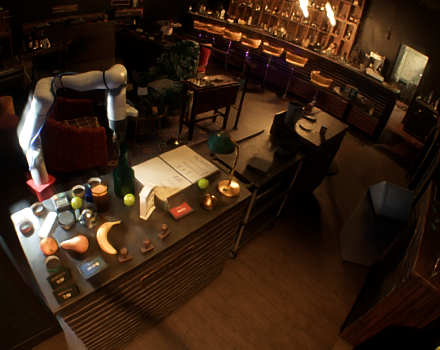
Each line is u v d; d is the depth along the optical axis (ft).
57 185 7.918
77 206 3.620
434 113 16.434
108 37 17.677
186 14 21.741
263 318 5.946
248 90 17.579
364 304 5.571
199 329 5.488
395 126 19.328
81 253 3.176
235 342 5.370
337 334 5.753
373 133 15.030
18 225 3.149
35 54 10.416
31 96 11.485
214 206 4.218
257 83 18.982
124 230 3.623
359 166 12.562
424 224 4.978
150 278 3.763
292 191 7.907
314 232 8.505
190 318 5.661
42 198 4.512
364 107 9.206
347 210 9.697
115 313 3.609
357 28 19.266
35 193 7.449
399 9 16.535
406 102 27.457
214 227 4.458
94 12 21.721
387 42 18.734
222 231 4.864
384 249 7.069
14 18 16.118
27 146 3.718
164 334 5.236
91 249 3.262
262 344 5.408
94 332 3.455
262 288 6.612
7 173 7.766
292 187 7.856
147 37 13.359
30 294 3.461
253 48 17.693
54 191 7.694
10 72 11.137
